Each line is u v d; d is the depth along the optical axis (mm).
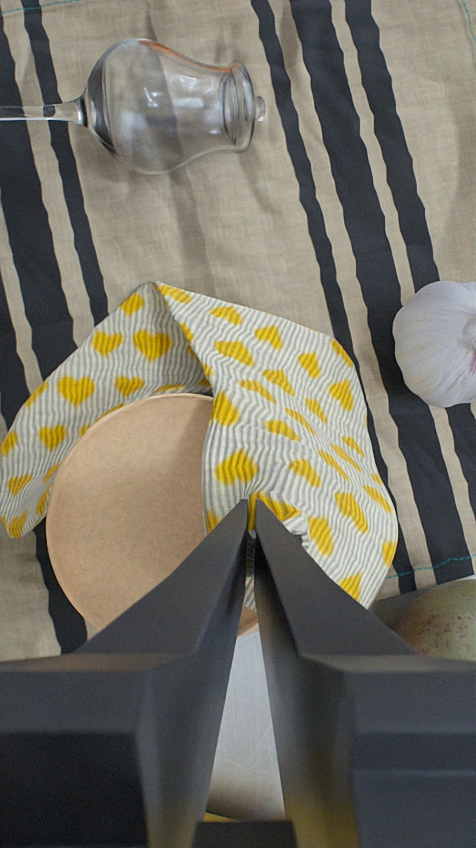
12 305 218
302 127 232
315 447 159
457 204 235
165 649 69
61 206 222
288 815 84
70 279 221
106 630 73
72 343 219
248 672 218
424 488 227
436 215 234
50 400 214
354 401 220
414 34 239
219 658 88
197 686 72
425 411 229
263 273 227
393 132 235
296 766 75
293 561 94
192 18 231
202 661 74
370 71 236
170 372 218
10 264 219
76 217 223
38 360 218
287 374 199
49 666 51
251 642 219
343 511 141
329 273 229
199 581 86
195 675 70
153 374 218
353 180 232
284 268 228
